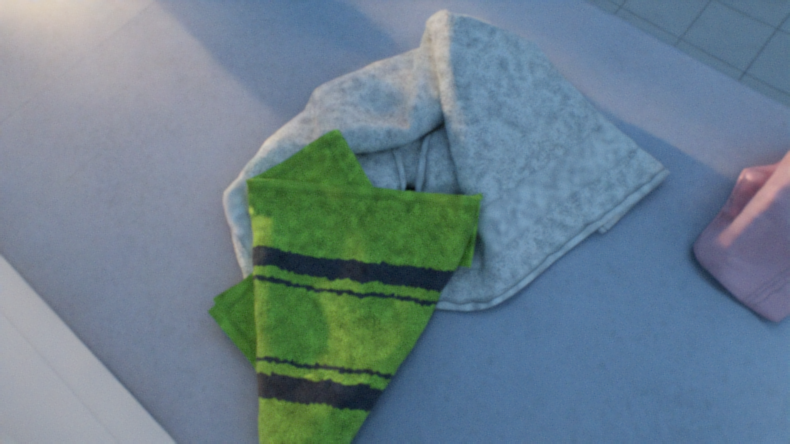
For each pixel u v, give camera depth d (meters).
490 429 0.403
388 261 0.434
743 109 0.504
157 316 0.447
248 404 0.417
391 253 0.436
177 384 0.425
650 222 0.463
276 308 0.417
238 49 0.557
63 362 0.417
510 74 0.474
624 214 0.467
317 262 0.438
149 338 0.440
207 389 0.422
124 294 0.456
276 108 0.526
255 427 0.410
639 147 0.483
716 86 0.516
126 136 0.520
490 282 0.432
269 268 0.427
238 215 0.461
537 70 0.483
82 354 0.429
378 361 0.405
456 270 0.449
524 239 0.449
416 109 0.461
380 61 0.517
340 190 0.443
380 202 0.439
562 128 0.474
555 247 0.453
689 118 0.503
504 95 0.467
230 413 0.415
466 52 0.474
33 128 0.528
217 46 0.560
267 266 0.427
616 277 0.445
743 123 0.498
